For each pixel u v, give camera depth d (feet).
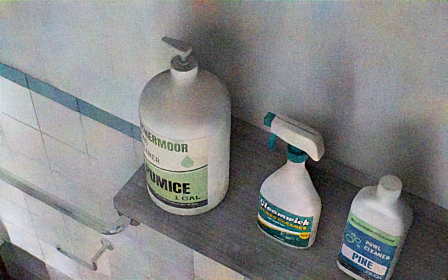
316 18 3.576
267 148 4.446
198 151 3.651
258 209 3.922
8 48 5.337
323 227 4.052
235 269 3.952
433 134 3.682
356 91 3.765
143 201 4.149
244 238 3.990
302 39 3.720
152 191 4.049
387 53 3.487
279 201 3.709
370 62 3.582
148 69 4.596
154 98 3.586
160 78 3.639
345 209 4.140
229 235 4.002
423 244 3.988
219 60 4.174
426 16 3.229
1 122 6.232
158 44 4.372
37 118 5.837
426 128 3.680
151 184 4.005
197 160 3.703
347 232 3.605
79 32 4.723
